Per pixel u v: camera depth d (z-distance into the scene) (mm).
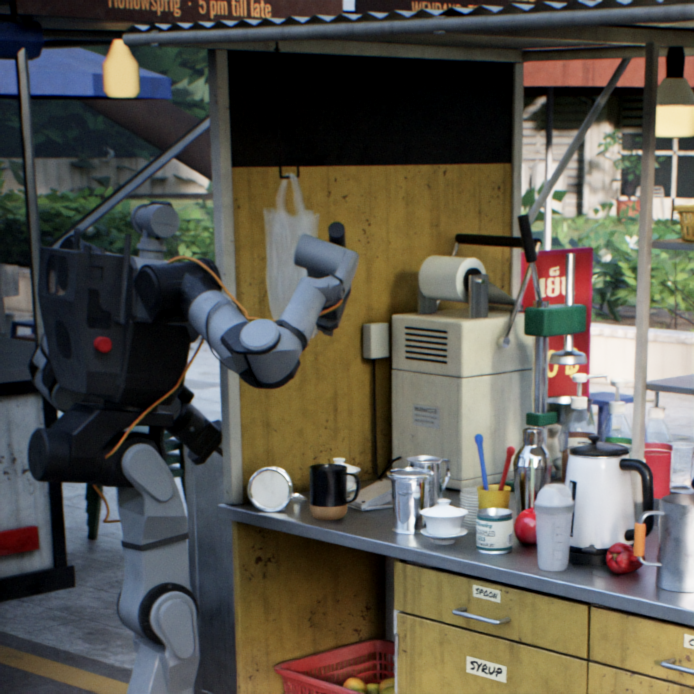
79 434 3792
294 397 4191
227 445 4077
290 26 3446
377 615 4524
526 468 3780
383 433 4423
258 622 4238
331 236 3631
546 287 4749
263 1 5561
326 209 4148
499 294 4349
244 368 3569
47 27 6190
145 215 3800
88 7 5127
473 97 4417
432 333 4224
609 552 3486
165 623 3974
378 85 4188
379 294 4321
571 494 3558
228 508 4100
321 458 4290
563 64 8192
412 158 4311
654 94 3510
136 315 3721
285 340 3511
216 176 3913
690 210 3535
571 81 8208
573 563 3574
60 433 3809
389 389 4408
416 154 4318
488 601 3592
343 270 3599
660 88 3674
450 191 4424
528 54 4483
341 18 3376
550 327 4112
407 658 3794
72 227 5354
